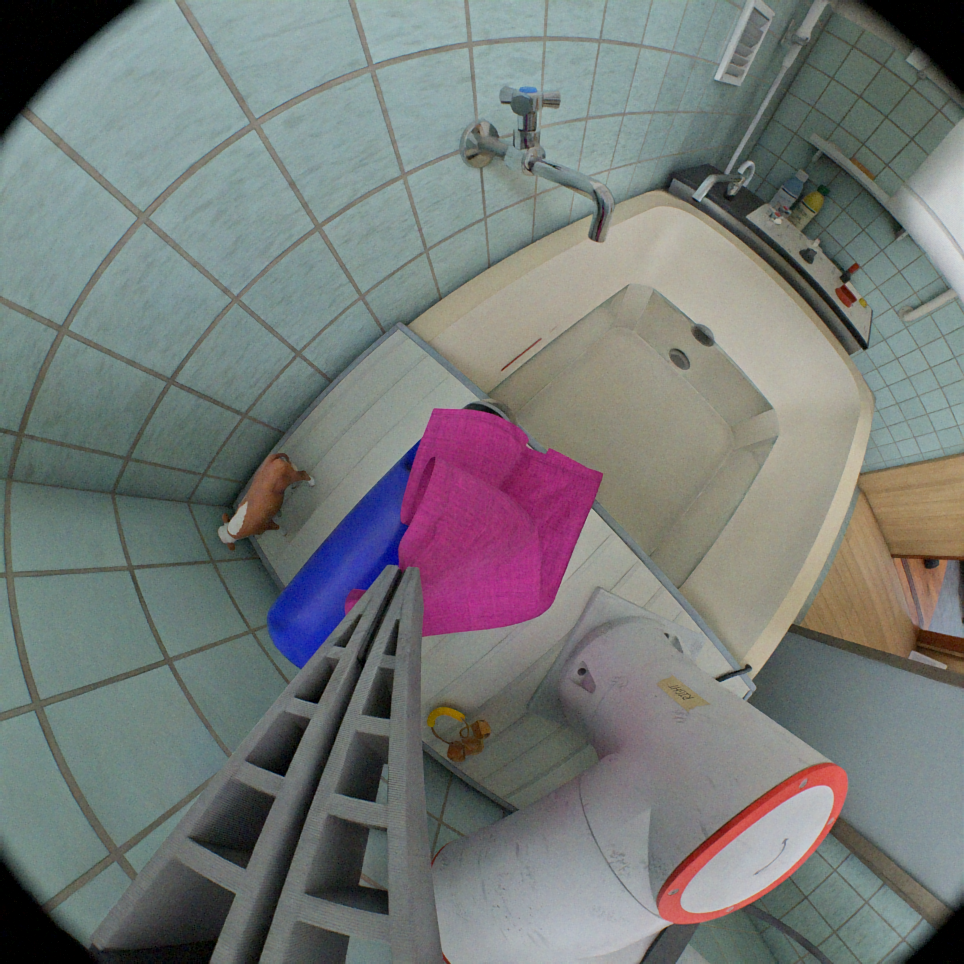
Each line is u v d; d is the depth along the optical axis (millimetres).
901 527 694
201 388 180
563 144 207
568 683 230
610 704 171
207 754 98
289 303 198
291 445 308
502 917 61
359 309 269
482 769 256
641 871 59
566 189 287
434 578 124
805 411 452
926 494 512
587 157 242
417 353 314
